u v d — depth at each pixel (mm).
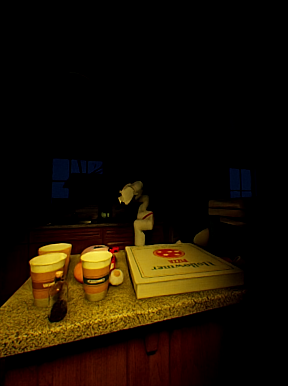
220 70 1442
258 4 963
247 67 1411
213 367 542
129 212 2720
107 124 2421
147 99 1841
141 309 378
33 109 2029
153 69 1428
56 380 413
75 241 1902
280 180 3803
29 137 2087
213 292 449
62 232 1869
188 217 2160
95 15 1017
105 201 2172
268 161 3734
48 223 2007
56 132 2482
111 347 456
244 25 1077
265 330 615
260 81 1574
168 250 707
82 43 1194
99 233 1986
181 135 2823
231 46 1221
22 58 1316
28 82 1577
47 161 2418
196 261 574
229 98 1828
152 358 485
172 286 441
